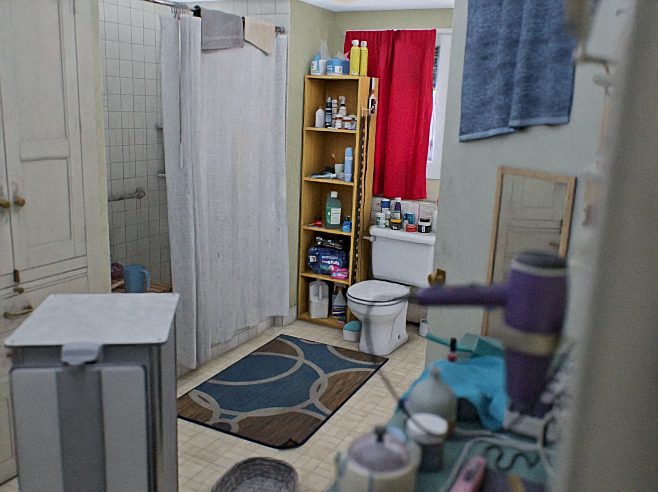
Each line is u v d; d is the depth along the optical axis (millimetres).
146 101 4111
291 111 4024
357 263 4248
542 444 1228
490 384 1636
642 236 332
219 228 3576
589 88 1954
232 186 3637
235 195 3715
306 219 4335
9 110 2260
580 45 847
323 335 4182
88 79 2549
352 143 4298
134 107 4025
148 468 1725
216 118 3431
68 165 2526
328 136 4376
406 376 3604
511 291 975
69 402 1626
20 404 1624
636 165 327
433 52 3987
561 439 409
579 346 364
